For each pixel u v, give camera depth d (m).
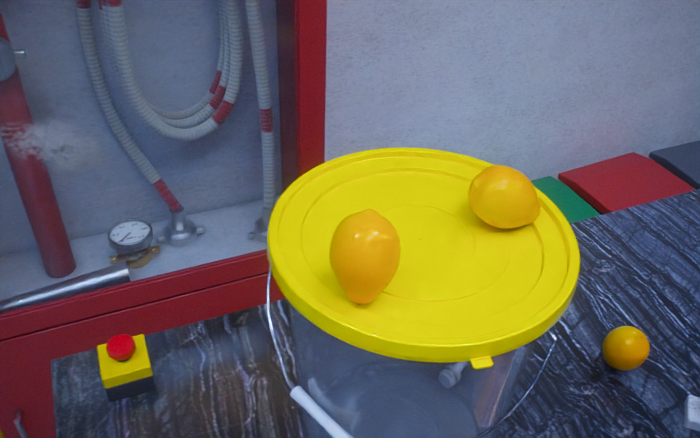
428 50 1.525
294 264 0.642
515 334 0.567
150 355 1.023
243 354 1.030
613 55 1.774
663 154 1.997
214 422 0.931
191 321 1.372
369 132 1.599
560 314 0.603
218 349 1.037
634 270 1.213
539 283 0.630
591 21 1.671
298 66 1.123
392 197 0.742
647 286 1.180
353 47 1.442
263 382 0.989
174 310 1.335
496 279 0.640
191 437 0.910
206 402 0.957
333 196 0.744
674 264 1.229
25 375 1.281
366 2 1.390
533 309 0.602
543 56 1.676
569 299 0.614
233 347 1.041
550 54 1.682
